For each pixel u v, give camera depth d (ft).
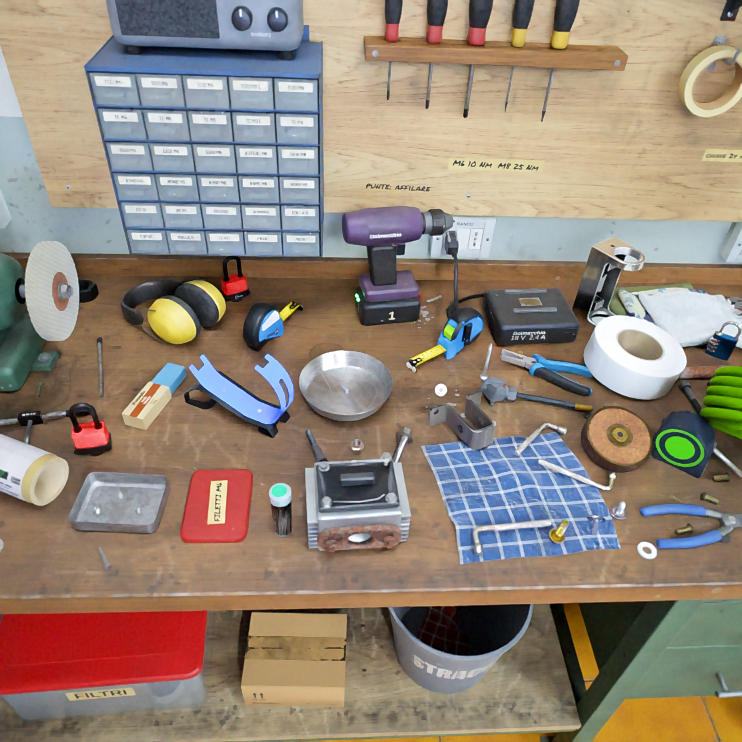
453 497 2.909
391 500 2.549
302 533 2.732
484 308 3.887
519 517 2.845
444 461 3.065
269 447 3.081
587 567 2.677
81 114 3.362
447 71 3.304
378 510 2.555
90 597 2.480
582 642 5.481
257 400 3.222
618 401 3.441
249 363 3.523
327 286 4.109
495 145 3.586
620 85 3.393
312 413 3.263
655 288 4.164
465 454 3.105
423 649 3.721
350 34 3.163
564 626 4.781
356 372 3.447
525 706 4.285
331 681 4.028
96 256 4.002
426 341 3.741
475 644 4.573
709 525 2.865
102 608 2.540
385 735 4.150
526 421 3.295
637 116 3.511
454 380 3.502
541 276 4.242
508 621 4.290
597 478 3.037
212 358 3.539
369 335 3.757
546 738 4.884
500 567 2.657
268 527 2.746
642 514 2.873
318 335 3.734
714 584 2.651
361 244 3.472
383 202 3.792
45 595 2.469
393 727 4.148
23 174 3.665
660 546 2.741
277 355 3.584
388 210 3.438
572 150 3.627
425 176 3.693
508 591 2.600
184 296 3.621
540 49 3.140
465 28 3.169
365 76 3.302
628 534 2.809
